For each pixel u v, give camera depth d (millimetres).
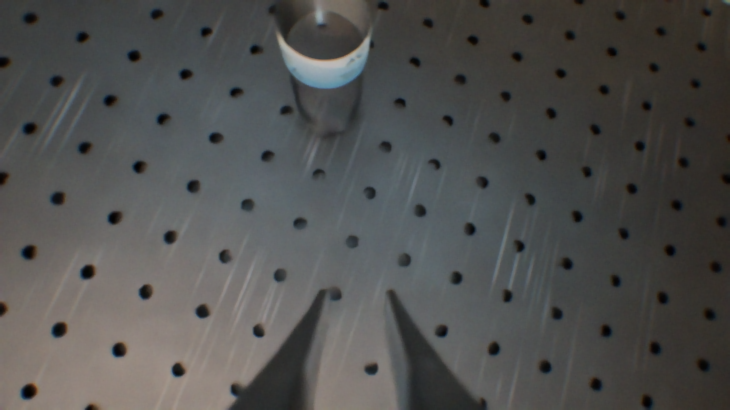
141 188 349
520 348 358
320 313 150
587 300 374
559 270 377
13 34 363
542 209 387
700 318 383
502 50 418
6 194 335
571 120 411
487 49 416
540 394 352
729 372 375
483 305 362
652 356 370
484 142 395
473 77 408
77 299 325
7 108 349
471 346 353
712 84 440
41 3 372
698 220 404
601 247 386
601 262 383
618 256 386
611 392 359
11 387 308
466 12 423
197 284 338
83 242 334
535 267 375
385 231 365
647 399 368
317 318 142
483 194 383
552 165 398
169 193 350
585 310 372
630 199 400
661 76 434
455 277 376
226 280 341
